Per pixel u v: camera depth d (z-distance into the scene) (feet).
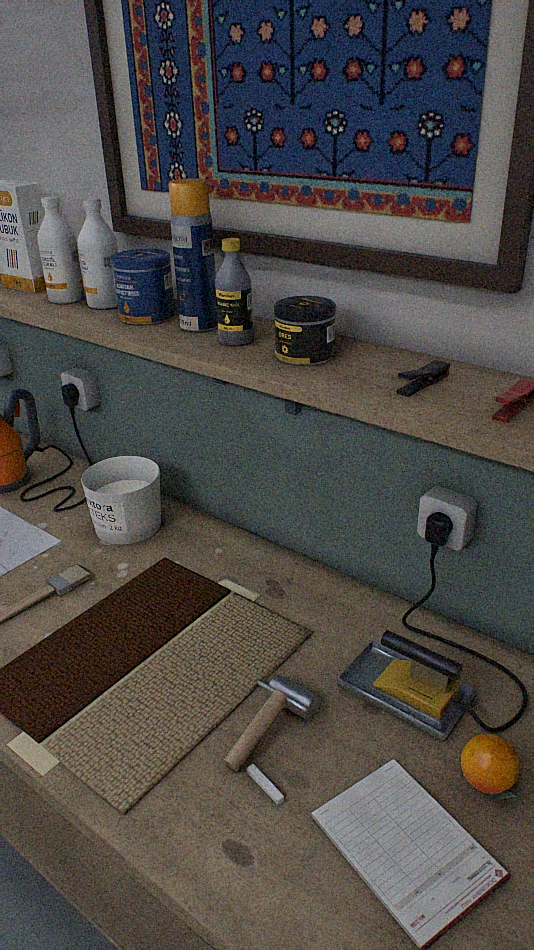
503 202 2.940
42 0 4.097
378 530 4.206
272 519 4.768
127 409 5.278
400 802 3.083
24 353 5.861
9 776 5.841
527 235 2.939
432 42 2.835
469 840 2.918
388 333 3.592
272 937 2.630
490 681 3.708
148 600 4.323
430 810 3.044
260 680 3.537
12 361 6.037
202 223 3.589
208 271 3.722
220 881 2.822
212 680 3.743
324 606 4.263
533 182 2.818
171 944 4.668
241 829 3.018
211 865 2.882
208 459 4.927
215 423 4.720
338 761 3.306
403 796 3.108
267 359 3.485
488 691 3.649
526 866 2.838
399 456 3.877
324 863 2.877
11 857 5.974
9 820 5.489
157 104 3.848
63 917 5.530
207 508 5.173
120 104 4.028
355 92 3.126
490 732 3.424
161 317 4.017
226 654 3.907
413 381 3.153
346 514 4.315
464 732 3.429
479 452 2.719
